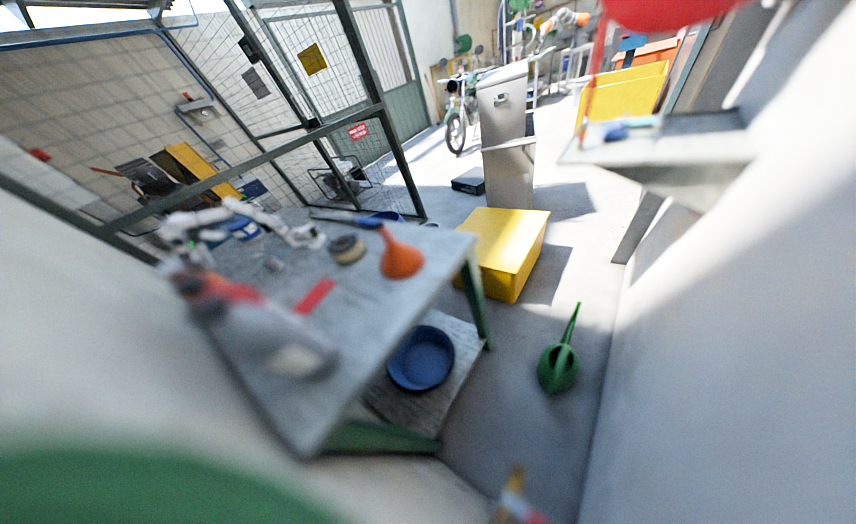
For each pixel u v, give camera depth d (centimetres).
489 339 110.0
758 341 30.9
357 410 83.7
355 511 31.4
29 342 24.2
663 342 56.9
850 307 22.3
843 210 26.0
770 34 58.0
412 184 202.0
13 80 172.3
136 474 10.6
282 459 32.1
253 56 189.8
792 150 36.9
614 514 51.5
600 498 61.2
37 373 21.6
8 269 33.4
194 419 28.7
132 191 230.1
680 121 64.4
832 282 24.6
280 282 67.4
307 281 64.0
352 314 50.0
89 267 52.5
